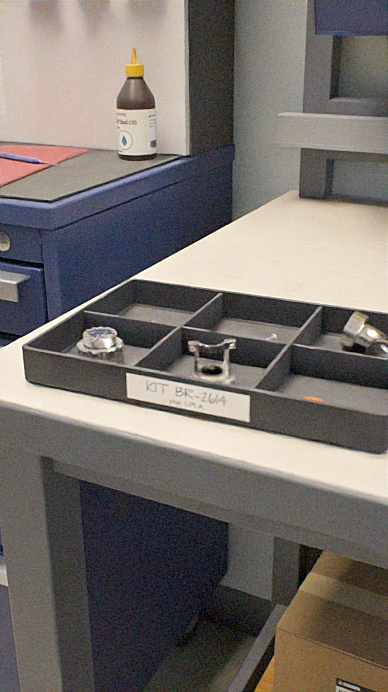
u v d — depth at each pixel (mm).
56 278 863
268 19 1133
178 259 874
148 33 1042
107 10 1057
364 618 1157
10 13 1127
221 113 1153
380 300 747
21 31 1130
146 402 546
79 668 722
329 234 966
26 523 641
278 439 507
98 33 1075
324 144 1066
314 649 1122
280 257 878
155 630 1263
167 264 857
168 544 1250
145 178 983
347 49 1098
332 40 1055
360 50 1091
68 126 1150
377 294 762
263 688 1253
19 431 562
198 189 1129
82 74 1109
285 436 511
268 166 1212
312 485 464
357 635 1125
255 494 485
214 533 1426
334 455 488
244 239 948
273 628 1368
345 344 619
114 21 1058
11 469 626
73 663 711
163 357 591
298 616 1162
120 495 1077
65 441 544
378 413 477
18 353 637
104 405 553
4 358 629
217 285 791
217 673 1488
